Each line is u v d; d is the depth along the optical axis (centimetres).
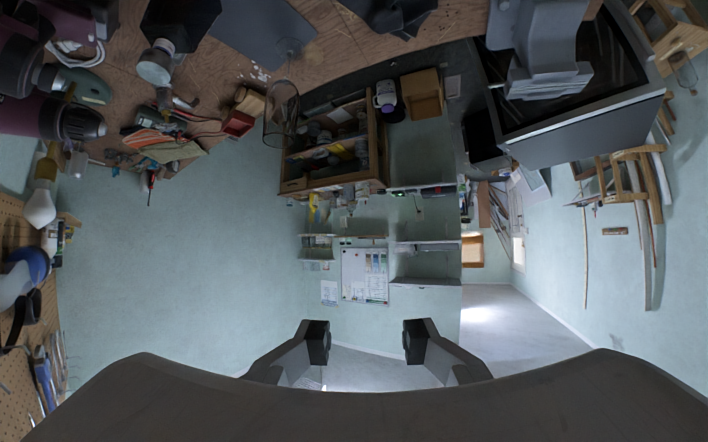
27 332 18.9
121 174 72.6
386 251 171.0
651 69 21.9
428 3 20.7
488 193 389.0
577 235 149.7
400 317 161.6
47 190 18.9
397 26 23.8
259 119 160.5
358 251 183.7
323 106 165.3
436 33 26.5
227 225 134.0
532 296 255.2
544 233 223.6
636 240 78.1
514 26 20.9
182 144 53.8
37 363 17.8
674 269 49.2
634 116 33.8
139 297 78.0
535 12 14.9
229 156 135.4
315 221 211.1
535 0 14.0
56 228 30.6
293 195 173.9
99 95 26.3
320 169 213.0
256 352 144.2
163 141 49.8
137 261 79.4
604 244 110.8
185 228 105.9
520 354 133.8
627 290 83.2
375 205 180.0
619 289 91.0
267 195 170.5
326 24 25.8
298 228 207.1
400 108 152.4
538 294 235.2
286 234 190.5
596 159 91.6
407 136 169.0
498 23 21.3
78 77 19.9
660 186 57.9
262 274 160.7
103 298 62.1
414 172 164.6
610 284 101.1
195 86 35.5
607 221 107.0
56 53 13.8
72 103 26.0
